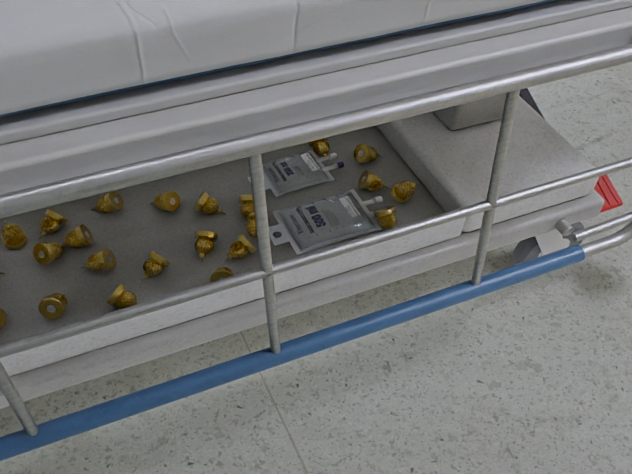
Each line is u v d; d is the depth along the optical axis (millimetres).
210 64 675
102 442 1205
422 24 746
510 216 1221
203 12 634
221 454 1199
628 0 842
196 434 1221
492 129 1307
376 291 1448
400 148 1318
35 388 1001
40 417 1232
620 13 844
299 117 726
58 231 1182
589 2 829
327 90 719
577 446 1233
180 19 626
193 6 636
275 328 892
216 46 661
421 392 1293
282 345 937
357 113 722
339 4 677
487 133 1299
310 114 729
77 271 1125
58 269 1127
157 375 1297
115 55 623
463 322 1404
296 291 1115
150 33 620
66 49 598
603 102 1917
